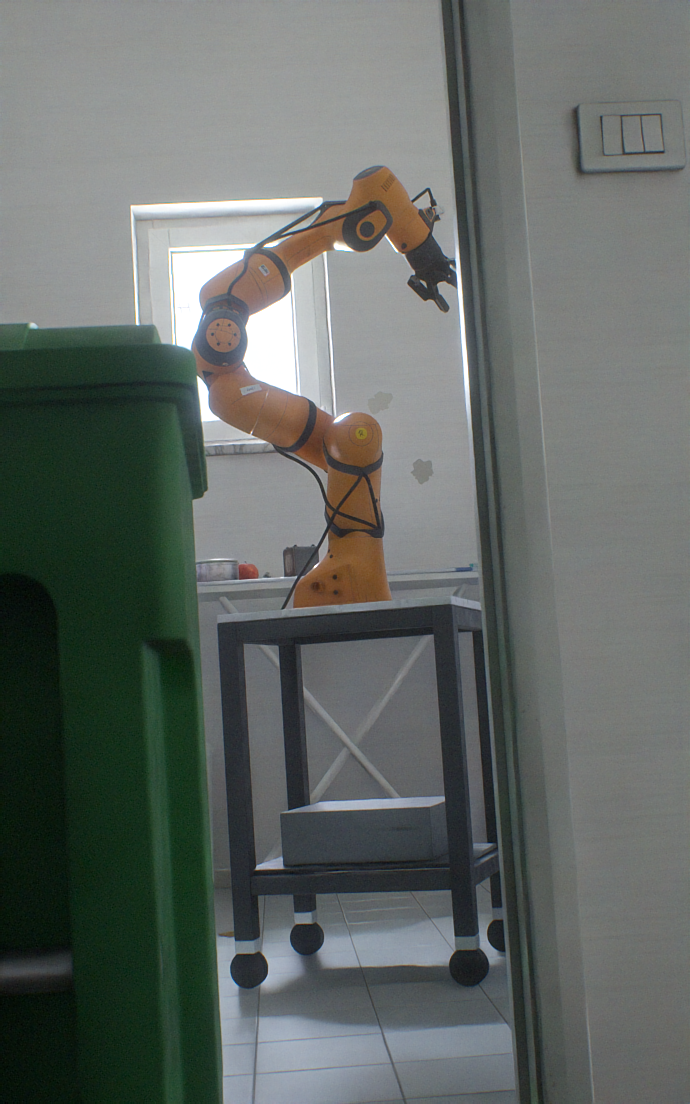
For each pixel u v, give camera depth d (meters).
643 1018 1.542
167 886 1.123
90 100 4.639
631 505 1.597
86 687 0.979
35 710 1.077
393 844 2.780
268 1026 2.441
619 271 1.623
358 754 4.142
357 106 4.689
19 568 0.983
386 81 4.704
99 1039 0.957
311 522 4.545
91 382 0.984
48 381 0.982
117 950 0.963
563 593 1.583
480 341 1.618
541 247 1.620
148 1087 0.956
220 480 4.542
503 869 1.593
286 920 3.650
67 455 0.994
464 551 4.565
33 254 4.578
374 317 4.623
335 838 2.812
